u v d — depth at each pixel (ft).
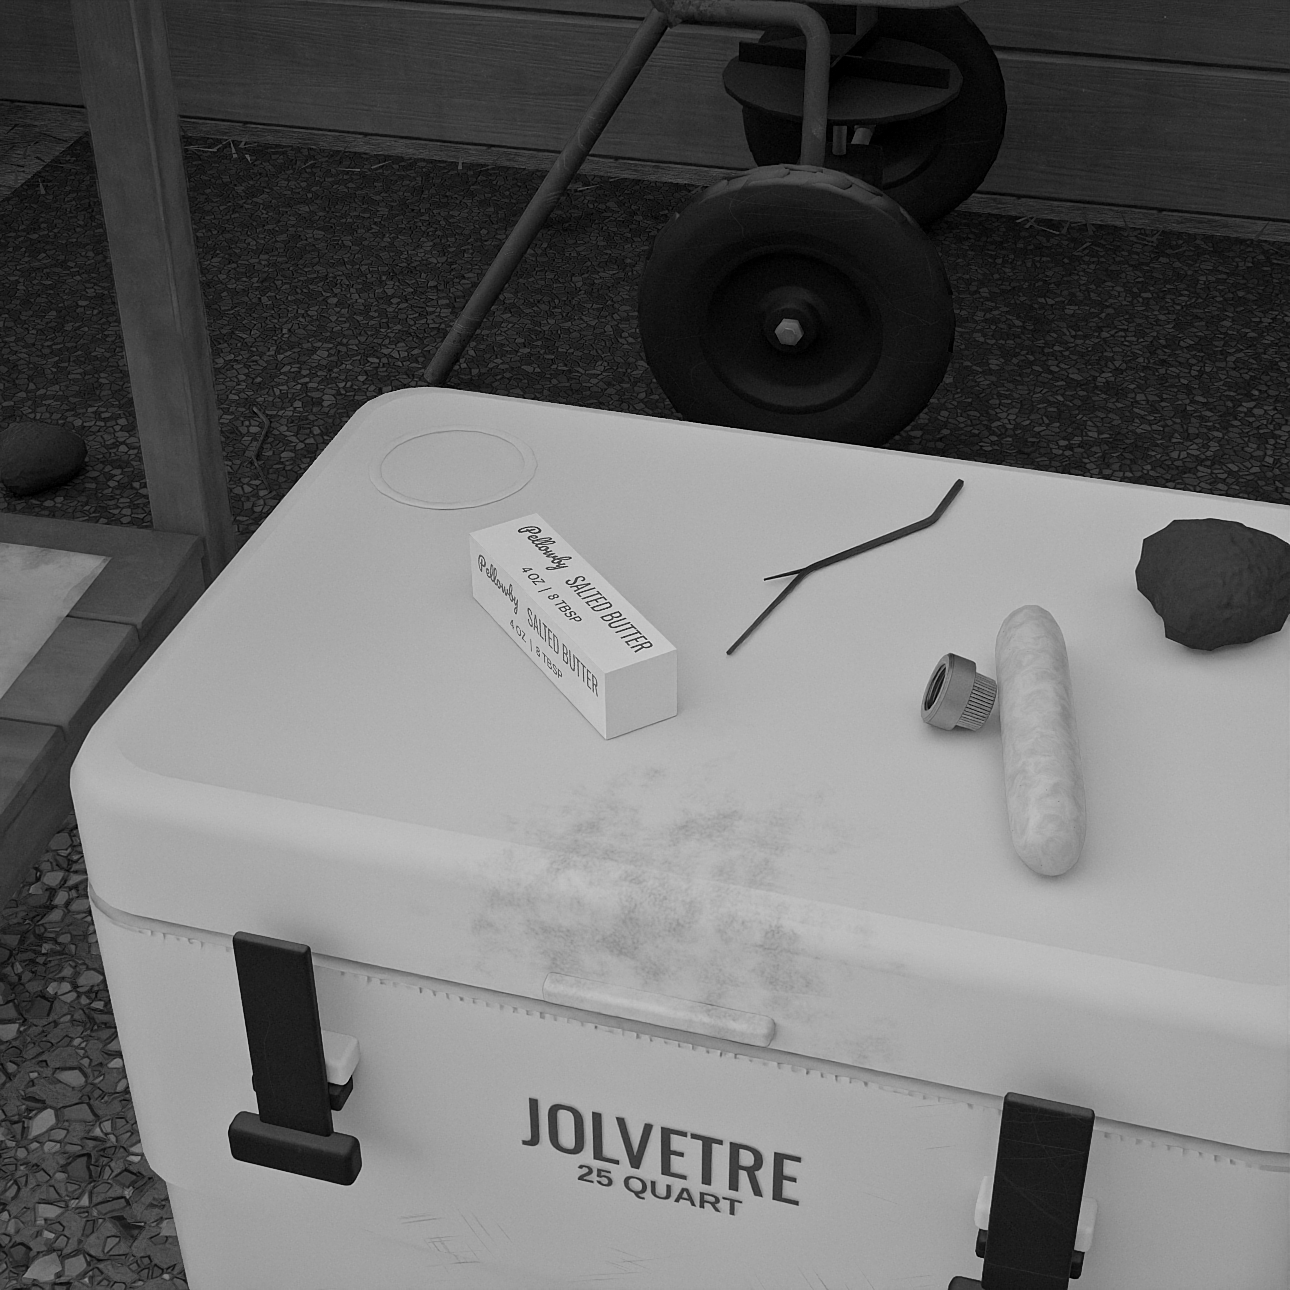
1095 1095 2.603
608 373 6.249
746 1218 2.908
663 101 7.354
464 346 6.085
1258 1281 2.700
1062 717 2.752
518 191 7.317
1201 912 2.605
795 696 2.969
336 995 2.899
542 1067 2.859
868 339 5.542
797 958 2.622
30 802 3.554
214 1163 3.186
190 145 7.672
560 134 7.519
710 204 5.405
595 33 7.282
